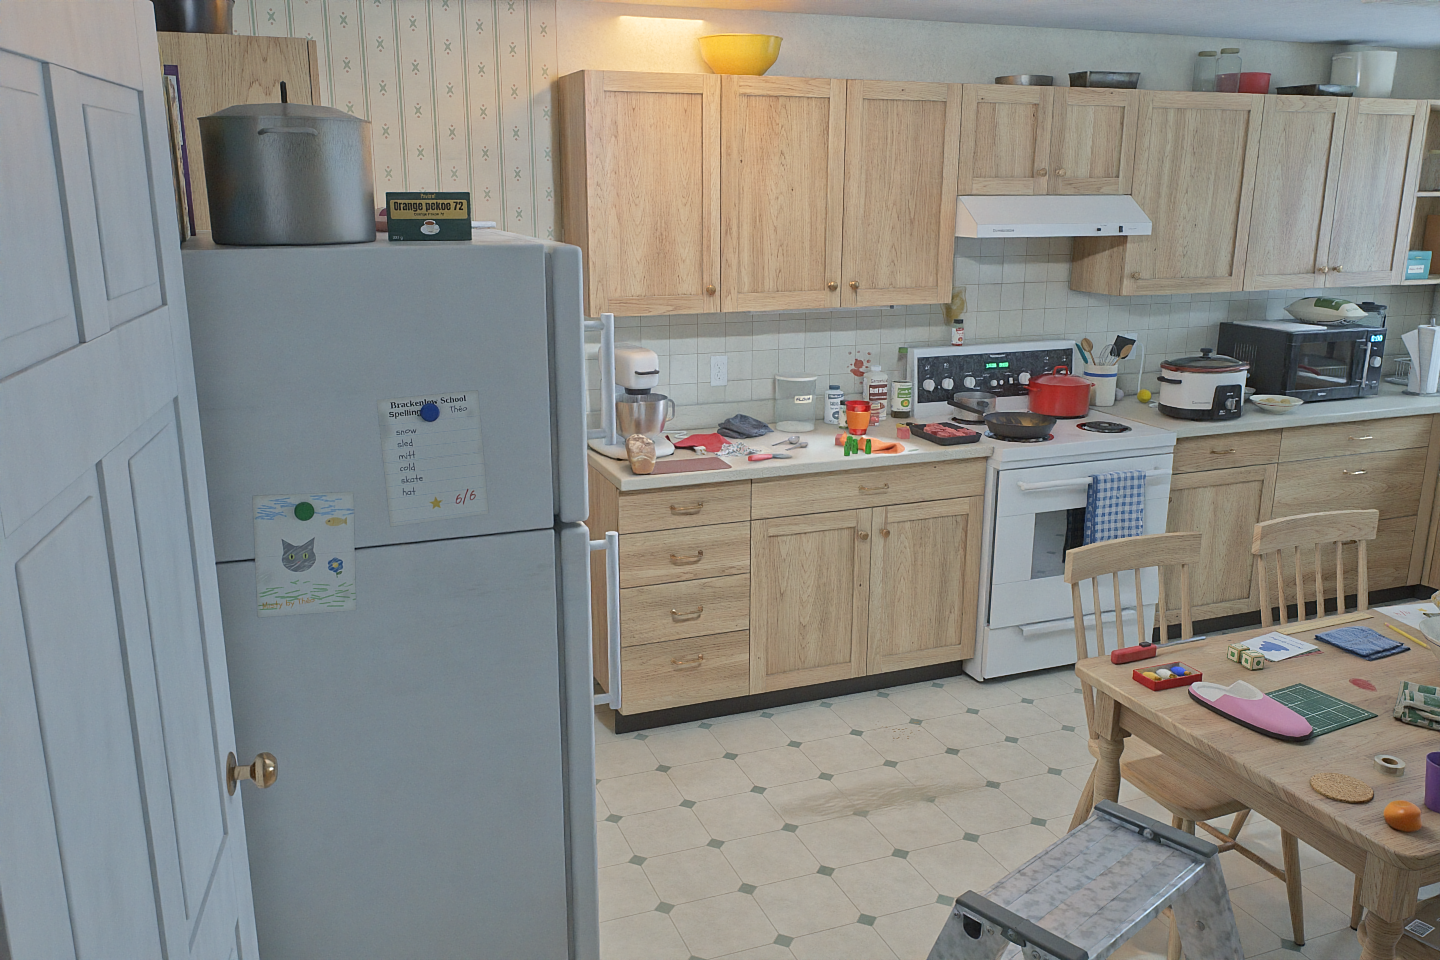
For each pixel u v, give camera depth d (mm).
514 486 1949
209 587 1678
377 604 1912
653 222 3735
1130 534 4185
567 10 3785
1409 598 5166
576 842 2153
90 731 1118
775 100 3788
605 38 3850
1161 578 2991
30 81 1066
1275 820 2180
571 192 3806
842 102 3865
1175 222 4484
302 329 1770
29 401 997
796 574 3912
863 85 3878
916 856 3185
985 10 3992
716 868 3128
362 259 1777
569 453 1971
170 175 1578
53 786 1014
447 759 2021
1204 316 5038
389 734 1972
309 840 1964
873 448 3943
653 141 3674
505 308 1874
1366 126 4718
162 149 1540
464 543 1941
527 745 2070
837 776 3612
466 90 3730
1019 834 3293
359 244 1846
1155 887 1770
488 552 1960
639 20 3876
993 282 4610
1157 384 5011
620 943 2820
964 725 3952
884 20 4190
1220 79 4689
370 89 3627
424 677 1971
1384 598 5109
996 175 4150
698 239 3804
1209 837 3280
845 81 3851
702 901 2985
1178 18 4179
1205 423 4398
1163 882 1783
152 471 1406
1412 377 4994
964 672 4379
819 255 3973
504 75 3762
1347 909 2957
